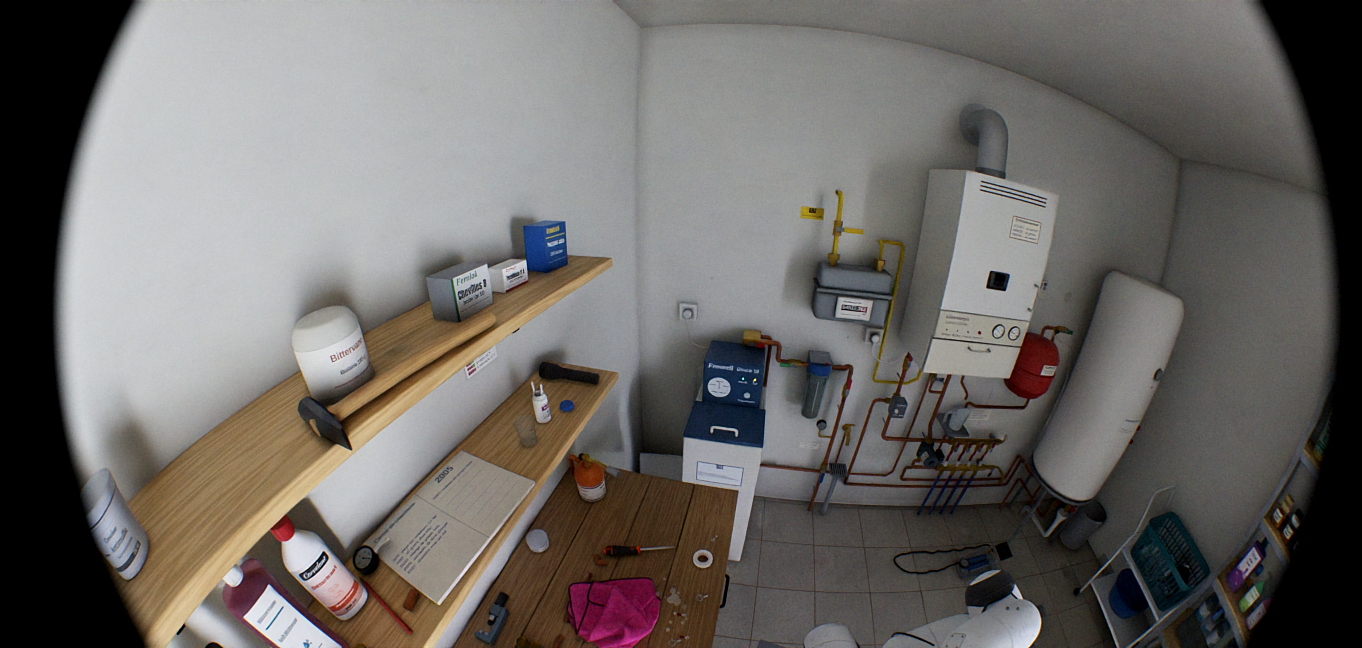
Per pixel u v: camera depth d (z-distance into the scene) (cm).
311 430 23.6
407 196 49.6
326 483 34.7
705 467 146.8
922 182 134.4
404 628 28.9
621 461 176.5
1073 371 131.0
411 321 49.2
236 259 21.4
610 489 112.6
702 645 65.9
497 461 64.6
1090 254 121.5
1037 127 110.3
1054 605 102.6
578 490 110.7
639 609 72.3
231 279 20.9
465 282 50.4
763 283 165.2
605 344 146.0
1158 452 94.2
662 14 117.6
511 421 76.7
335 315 28.2
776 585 155.5
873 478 193.9
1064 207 118.9
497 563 77.5
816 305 148.1
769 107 136.9
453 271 50.9
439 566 40.1
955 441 165.4
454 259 63.7
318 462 20.7
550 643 62.1
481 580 70.0
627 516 102.8
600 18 98.9
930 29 95.5
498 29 59.2
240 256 21.9
